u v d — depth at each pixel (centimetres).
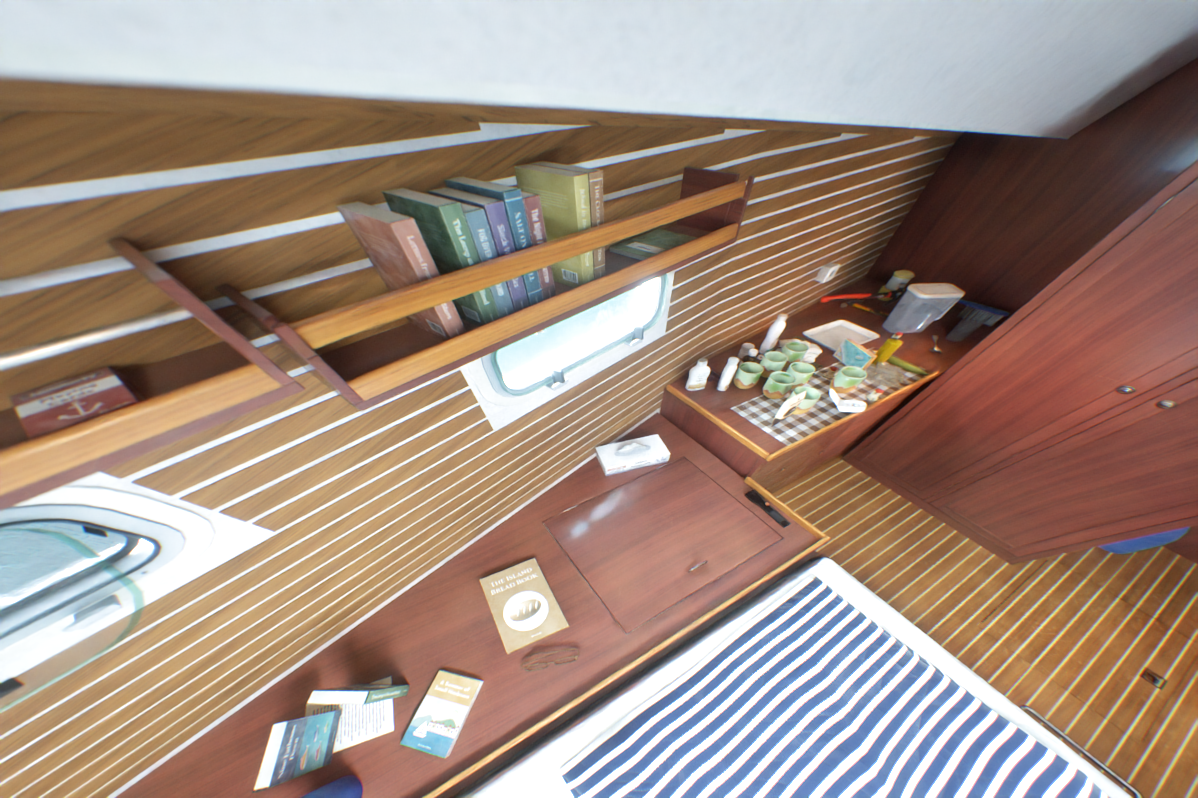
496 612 95.0
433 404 66.1
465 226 39.4
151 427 29.3
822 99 32.3
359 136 36.7
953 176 155.4
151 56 10.0
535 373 83.2
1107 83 86.5
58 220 28.1
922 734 76.1
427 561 99.6
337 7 11.1
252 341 41.7
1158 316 95.9
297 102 32.1
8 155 25.2
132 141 28.1
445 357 44.6
